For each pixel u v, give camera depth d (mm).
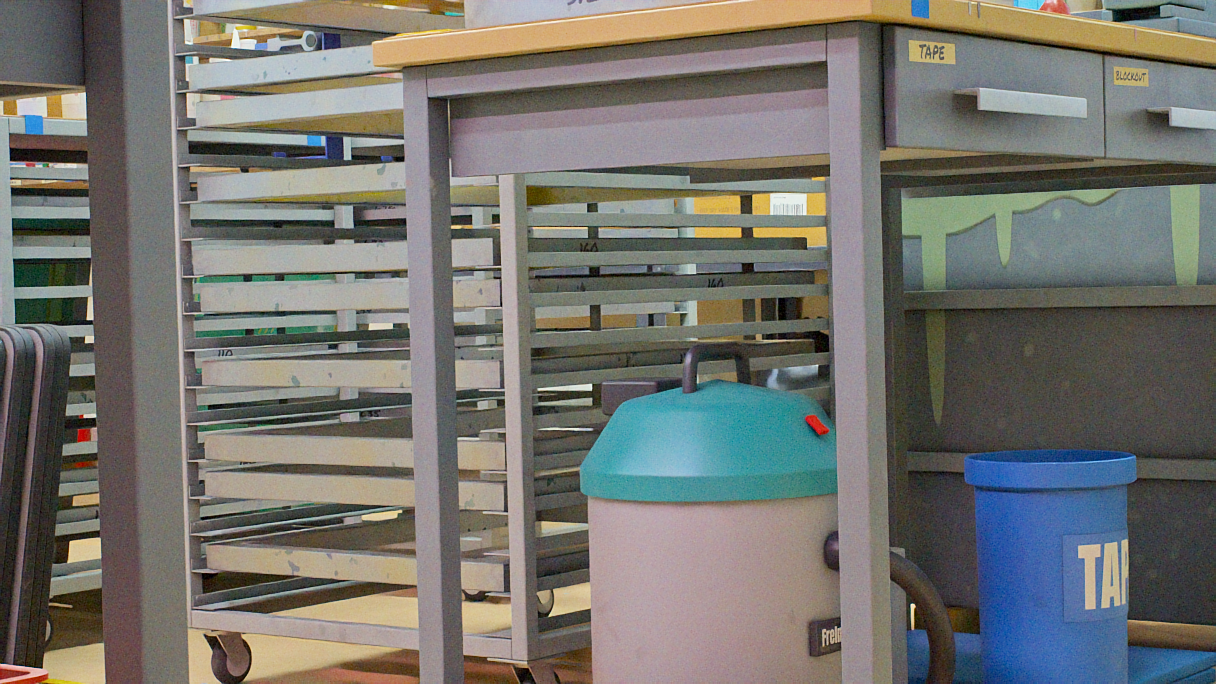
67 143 4567
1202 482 3499
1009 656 2939
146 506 1496
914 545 3804
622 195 3957
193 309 3520
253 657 3826
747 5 2493
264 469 3557
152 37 1501
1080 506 2903
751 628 2741
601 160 2708
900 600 3166
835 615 2802
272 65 3385
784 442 2767
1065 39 2747
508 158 2793
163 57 1509
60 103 4106
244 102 3429
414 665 3702
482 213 4343
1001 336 3693
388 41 2809
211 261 3478
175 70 3496
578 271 6145
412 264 2840
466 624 4132
